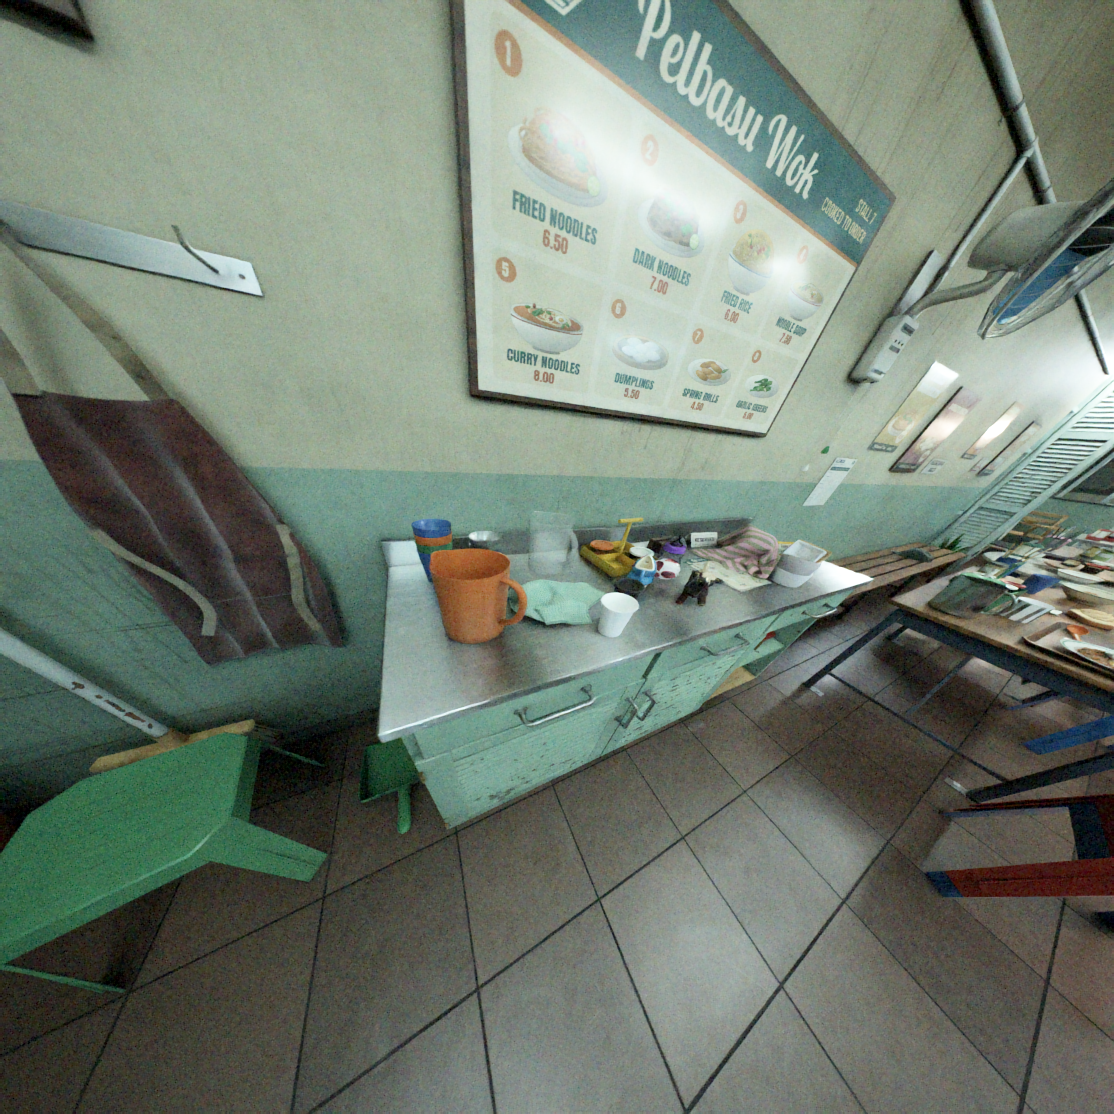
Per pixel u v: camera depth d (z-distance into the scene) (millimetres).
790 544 1095
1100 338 1695
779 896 773
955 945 726
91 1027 527
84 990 558
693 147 475
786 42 457
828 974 665
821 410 1054
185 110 309
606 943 673
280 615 657
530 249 470
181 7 280
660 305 601
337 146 357
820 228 638
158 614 589
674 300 607
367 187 383
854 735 1247
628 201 483
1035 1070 583
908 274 836
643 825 884
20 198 302
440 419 581
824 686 1494
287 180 357
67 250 327
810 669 1601
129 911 646
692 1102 521
